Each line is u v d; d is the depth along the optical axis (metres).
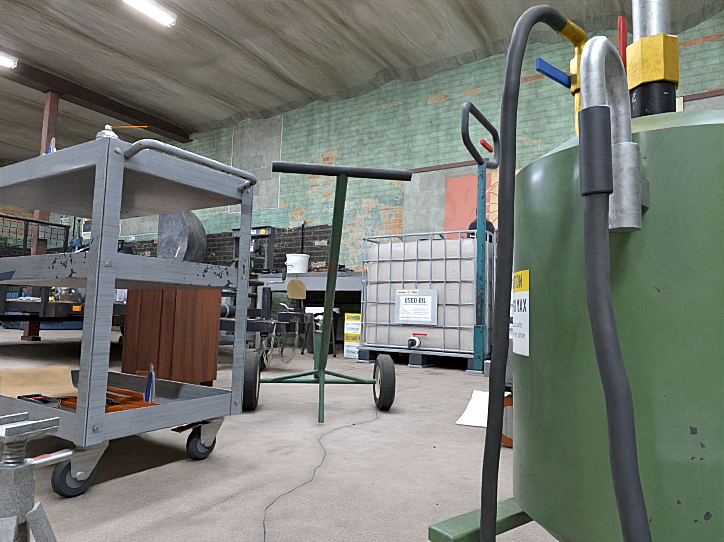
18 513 0.582
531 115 4.935
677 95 4.272
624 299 0.558
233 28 4.862
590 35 4.704
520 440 0.687
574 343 0.597
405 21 4.688
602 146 0.441
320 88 6.110
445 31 4.891
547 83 4.880
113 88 6.365
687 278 0.528
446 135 5.424
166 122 7.492
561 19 0.665
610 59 0.489
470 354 3.914
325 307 1.767
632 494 0.395
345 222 6.048
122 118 6.911
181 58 5.458
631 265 0.556
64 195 1.555
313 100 6.480
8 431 0.565
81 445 1.117
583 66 0.455
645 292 0.545
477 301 1.867
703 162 0.533
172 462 1.428
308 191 6.407
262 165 6.902
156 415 1.279
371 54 5.407
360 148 6.024
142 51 5.327
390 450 1.623
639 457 0.535
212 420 1.476
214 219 7.336
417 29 4.817
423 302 4.150
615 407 0.411
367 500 1.184
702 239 0.527
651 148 0.556
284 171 1.382
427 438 1.795
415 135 5.633
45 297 3.501
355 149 6.063
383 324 4.356
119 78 6.003
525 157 4.933
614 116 0.528
